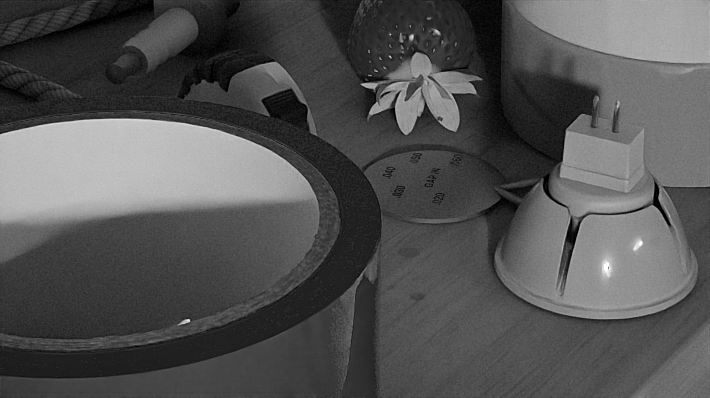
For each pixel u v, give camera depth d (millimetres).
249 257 423
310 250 368
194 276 434
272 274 420
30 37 596
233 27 607
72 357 336
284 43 596
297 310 350
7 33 590
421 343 447
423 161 521
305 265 364
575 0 500
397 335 450
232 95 476
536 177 519
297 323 346
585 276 454
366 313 369
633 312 455
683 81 498
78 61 585
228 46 594
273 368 346
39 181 421
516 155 530
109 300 440
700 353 454
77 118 419
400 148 534
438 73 541
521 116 535
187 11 579
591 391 430
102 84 570
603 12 496
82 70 579
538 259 459
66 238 430
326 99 562
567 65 511
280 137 411
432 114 546
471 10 619
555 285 457
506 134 542
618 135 456
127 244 433
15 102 560
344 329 360
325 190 390
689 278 467
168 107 424
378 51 539
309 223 397
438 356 443
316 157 403
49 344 340
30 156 418
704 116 502
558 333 451
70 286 436
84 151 421
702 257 482
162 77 575
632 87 502
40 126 416
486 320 456
